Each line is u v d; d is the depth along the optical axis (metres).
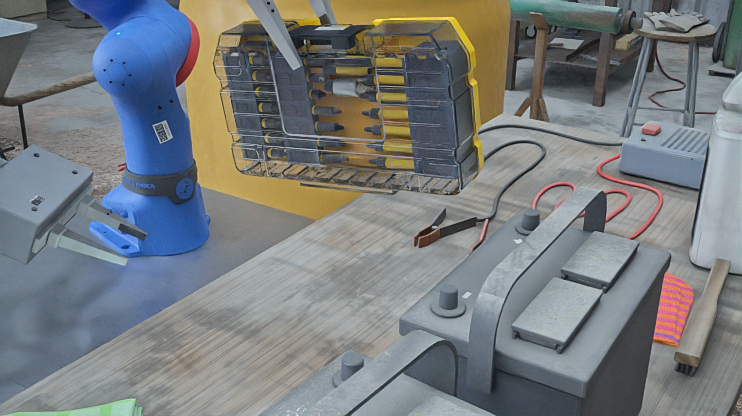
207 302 1.139
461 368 0.721
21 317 1.235
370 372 0.566
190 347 1.041
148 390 0.962
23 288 1.311
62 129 4.036
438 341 0.604
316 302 1.140
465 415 0.593
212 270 1.367
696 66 3.412
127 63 1.217
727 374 0.997
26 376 1.104
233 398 0.949
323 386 0.644
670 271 1.226
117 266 1.378
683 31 3.327
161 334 1.067
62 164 0.955
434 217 1.389
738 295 1.164
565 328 0.696
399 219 1.381
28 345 1.169
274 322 1.094
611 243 0.838
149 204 1.386
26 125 4.086
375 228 1.350
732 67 4.949
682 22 3.380
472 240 1.313
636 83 3.704
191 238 1.429
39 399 0.946
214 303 1.137
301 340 1.056
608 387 0.743
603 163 1.592
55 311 1.250
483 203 1.441
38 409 0.930
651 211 1.416
